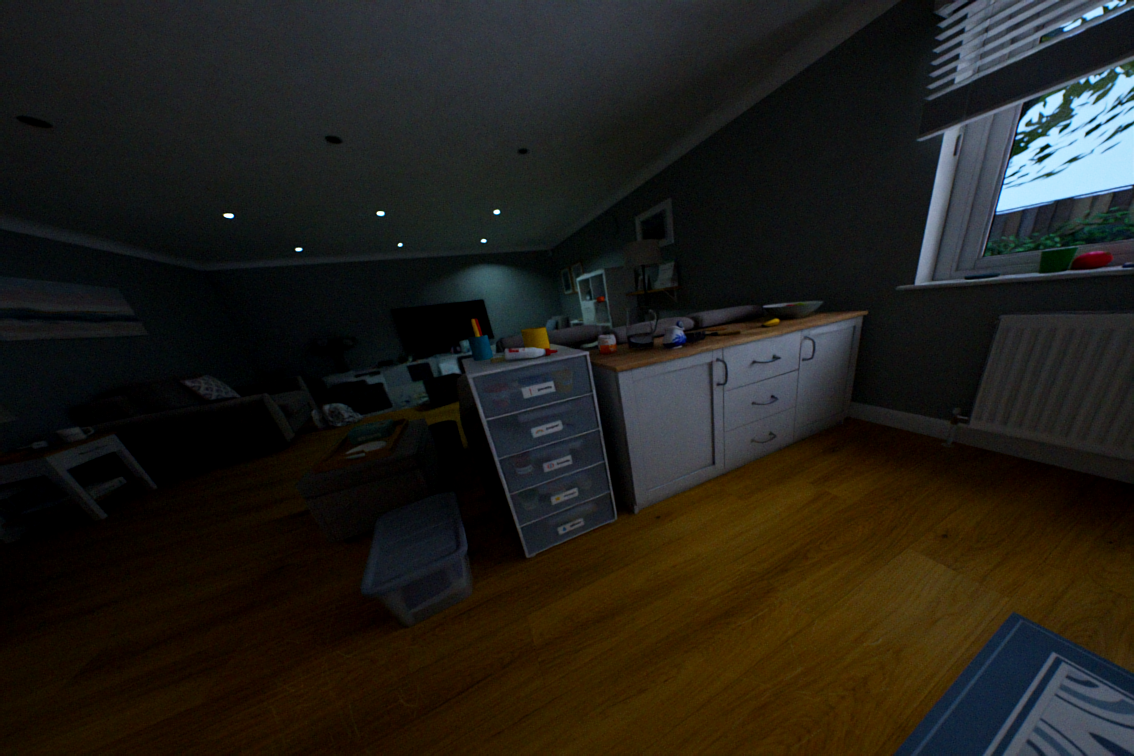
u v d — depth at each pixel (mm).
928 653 681
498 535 1223
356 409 3516
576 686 706
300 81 1303
